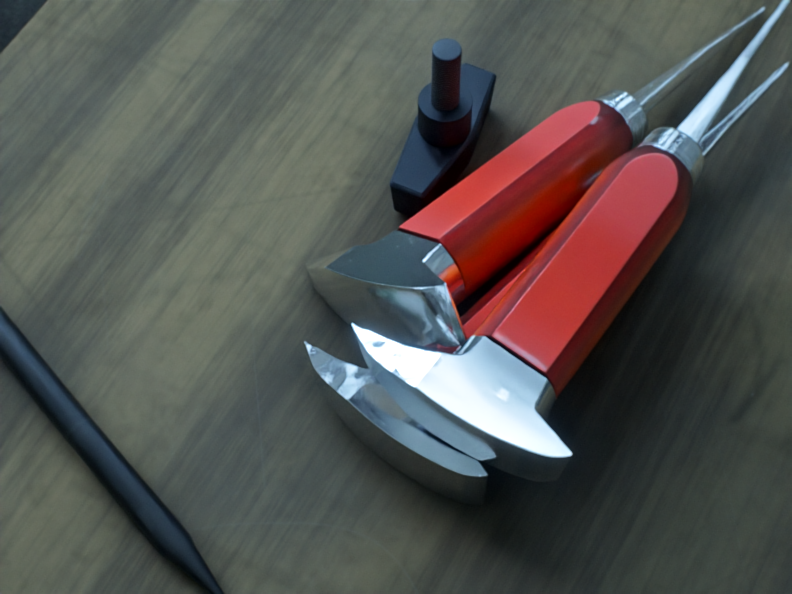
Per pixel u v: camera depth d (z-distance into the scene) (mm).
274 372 390
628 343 393
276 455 378
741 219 413
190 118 433
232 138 429
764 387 385
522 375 344
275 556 363
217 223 414
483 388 342
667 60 443
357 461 377
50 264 408
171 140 429
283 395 386
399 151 426
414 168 403
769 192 418
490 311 374
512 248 385
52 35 452
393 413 361
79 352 394
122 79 442
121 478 365
